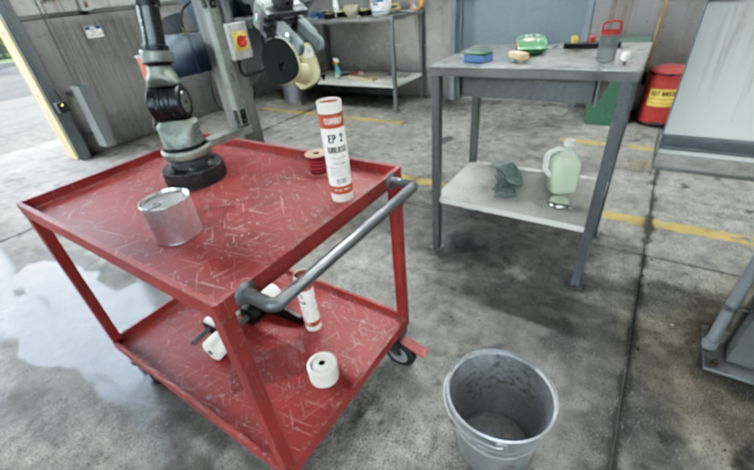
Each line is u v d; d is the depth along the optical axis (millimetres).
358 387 1119
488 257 1902
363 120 4002
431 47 4194
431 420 1230
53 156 3945
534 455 1114
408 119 3890
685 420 1157
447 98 4390
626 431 1146
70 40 3517
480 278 1777
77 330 1733
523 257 1877
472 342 1474
